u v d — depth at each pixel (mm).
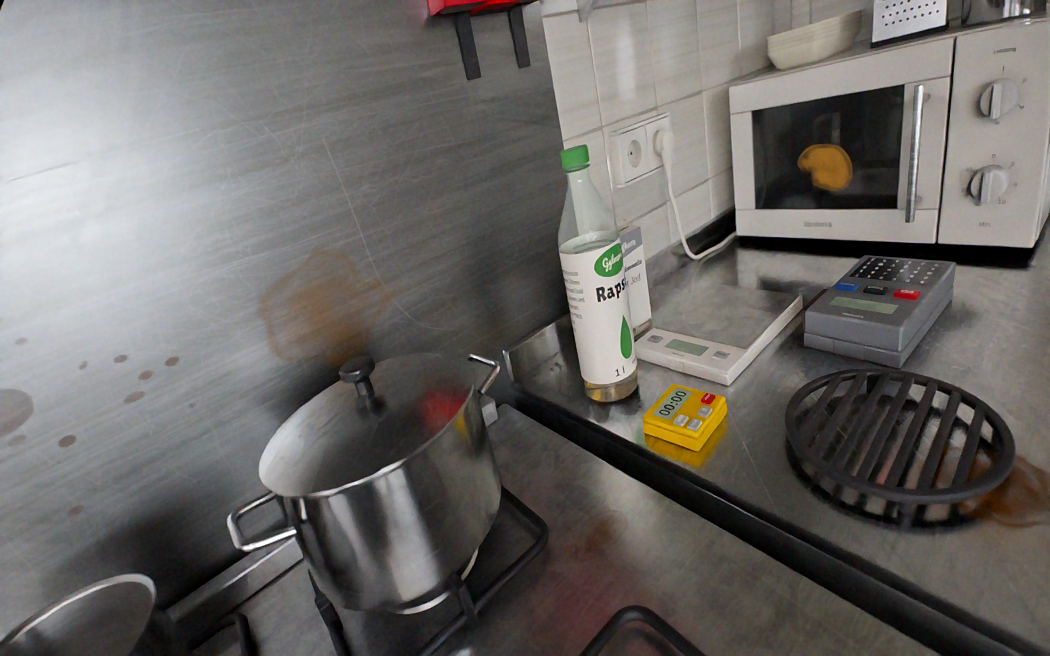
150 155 435
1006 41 584
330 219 543
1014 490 364
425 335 641
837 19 830
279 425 542
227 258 486
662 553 431
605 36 758
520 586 441
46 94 387
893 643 320
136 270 442
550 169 730
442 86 602
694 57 907
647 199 883
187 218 460
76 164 405
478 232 668
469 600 408
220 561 525
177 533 495
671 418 522
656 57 840
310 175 523
